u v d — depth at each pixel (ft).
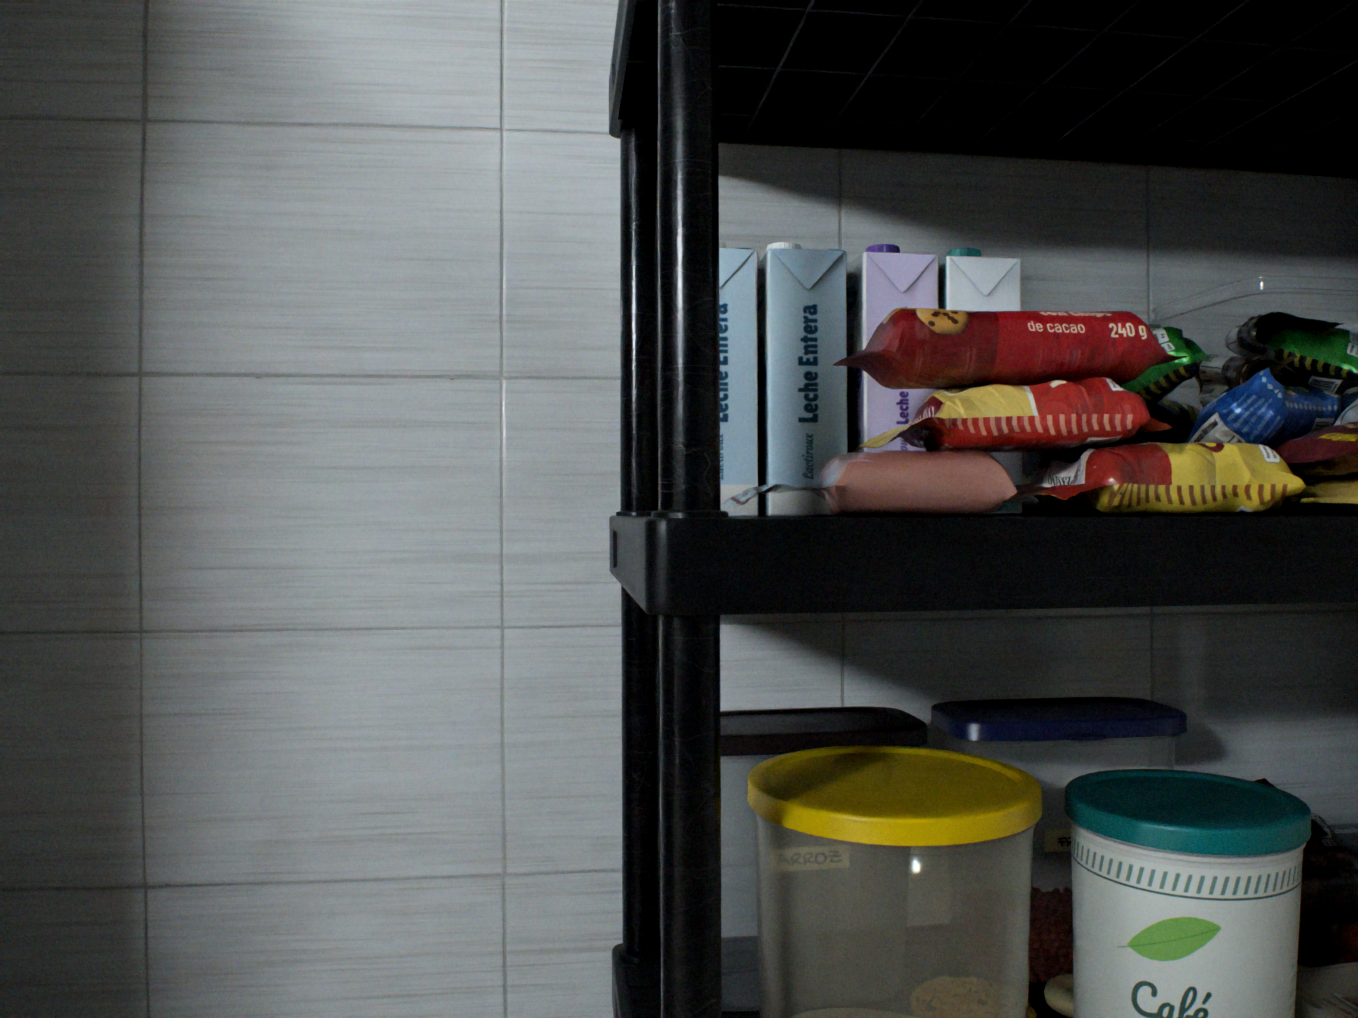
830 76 3.288
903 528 2.020
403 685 3.371
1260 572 2.128
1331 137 3.513
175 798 3.278
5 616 3.215
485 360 3.407
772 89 3.264
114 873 3.253
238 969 3.300
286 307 3.327
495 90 3.413
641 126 3.251
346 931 3.344
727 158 3.511
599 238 3.455
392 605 3.368
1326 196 3.796
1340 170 3.706
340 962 3.342
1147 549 2.096
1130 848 2.325
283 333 3.326
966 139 3.524
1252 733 3.750
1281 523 2.123
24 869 3.218
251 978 3.306
